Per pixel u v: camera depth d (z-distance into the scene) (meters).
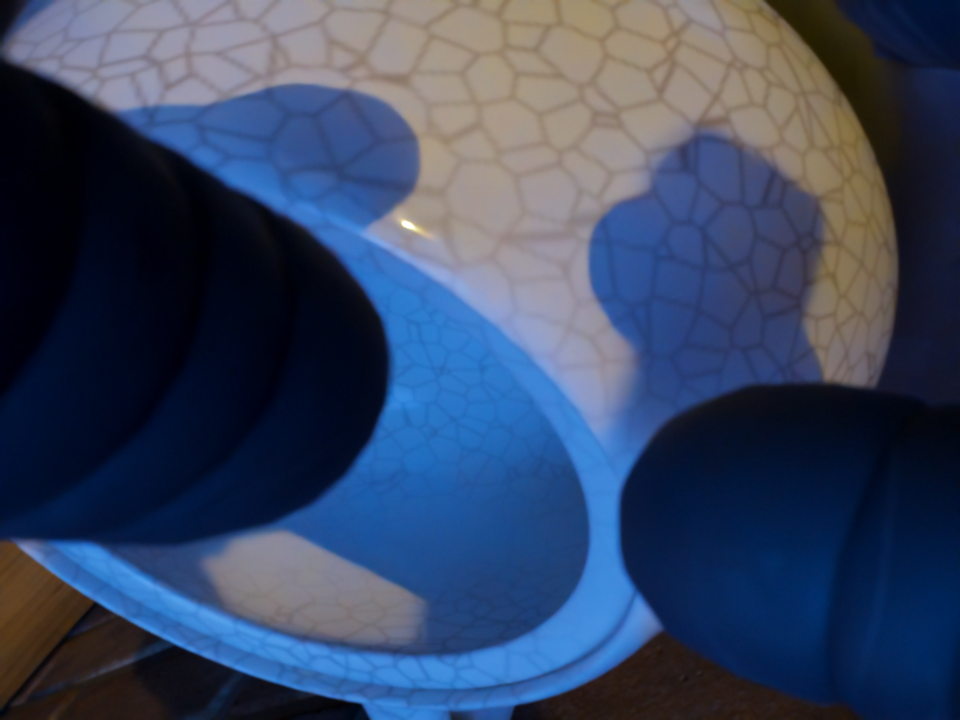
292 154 0.075
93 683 0.530
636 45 0.087
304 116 0.076
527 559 0.166
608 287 0.080
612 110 0.084
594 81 0.084
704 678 0.192
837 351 0.101
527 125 0.080
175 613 0.137
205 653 0.136
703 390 0.086
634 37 0.087
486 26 0.083
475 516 0.180
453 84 0.080
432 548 0.173
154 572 0.143
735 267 0.087
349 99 0.078
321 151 0.075
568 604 0.105
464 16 0.083
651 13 0.090
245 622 0.135
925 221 0.144
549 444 0.181
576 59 0.084
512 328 0.076
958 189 0.139
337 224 0.074
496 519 0.178
